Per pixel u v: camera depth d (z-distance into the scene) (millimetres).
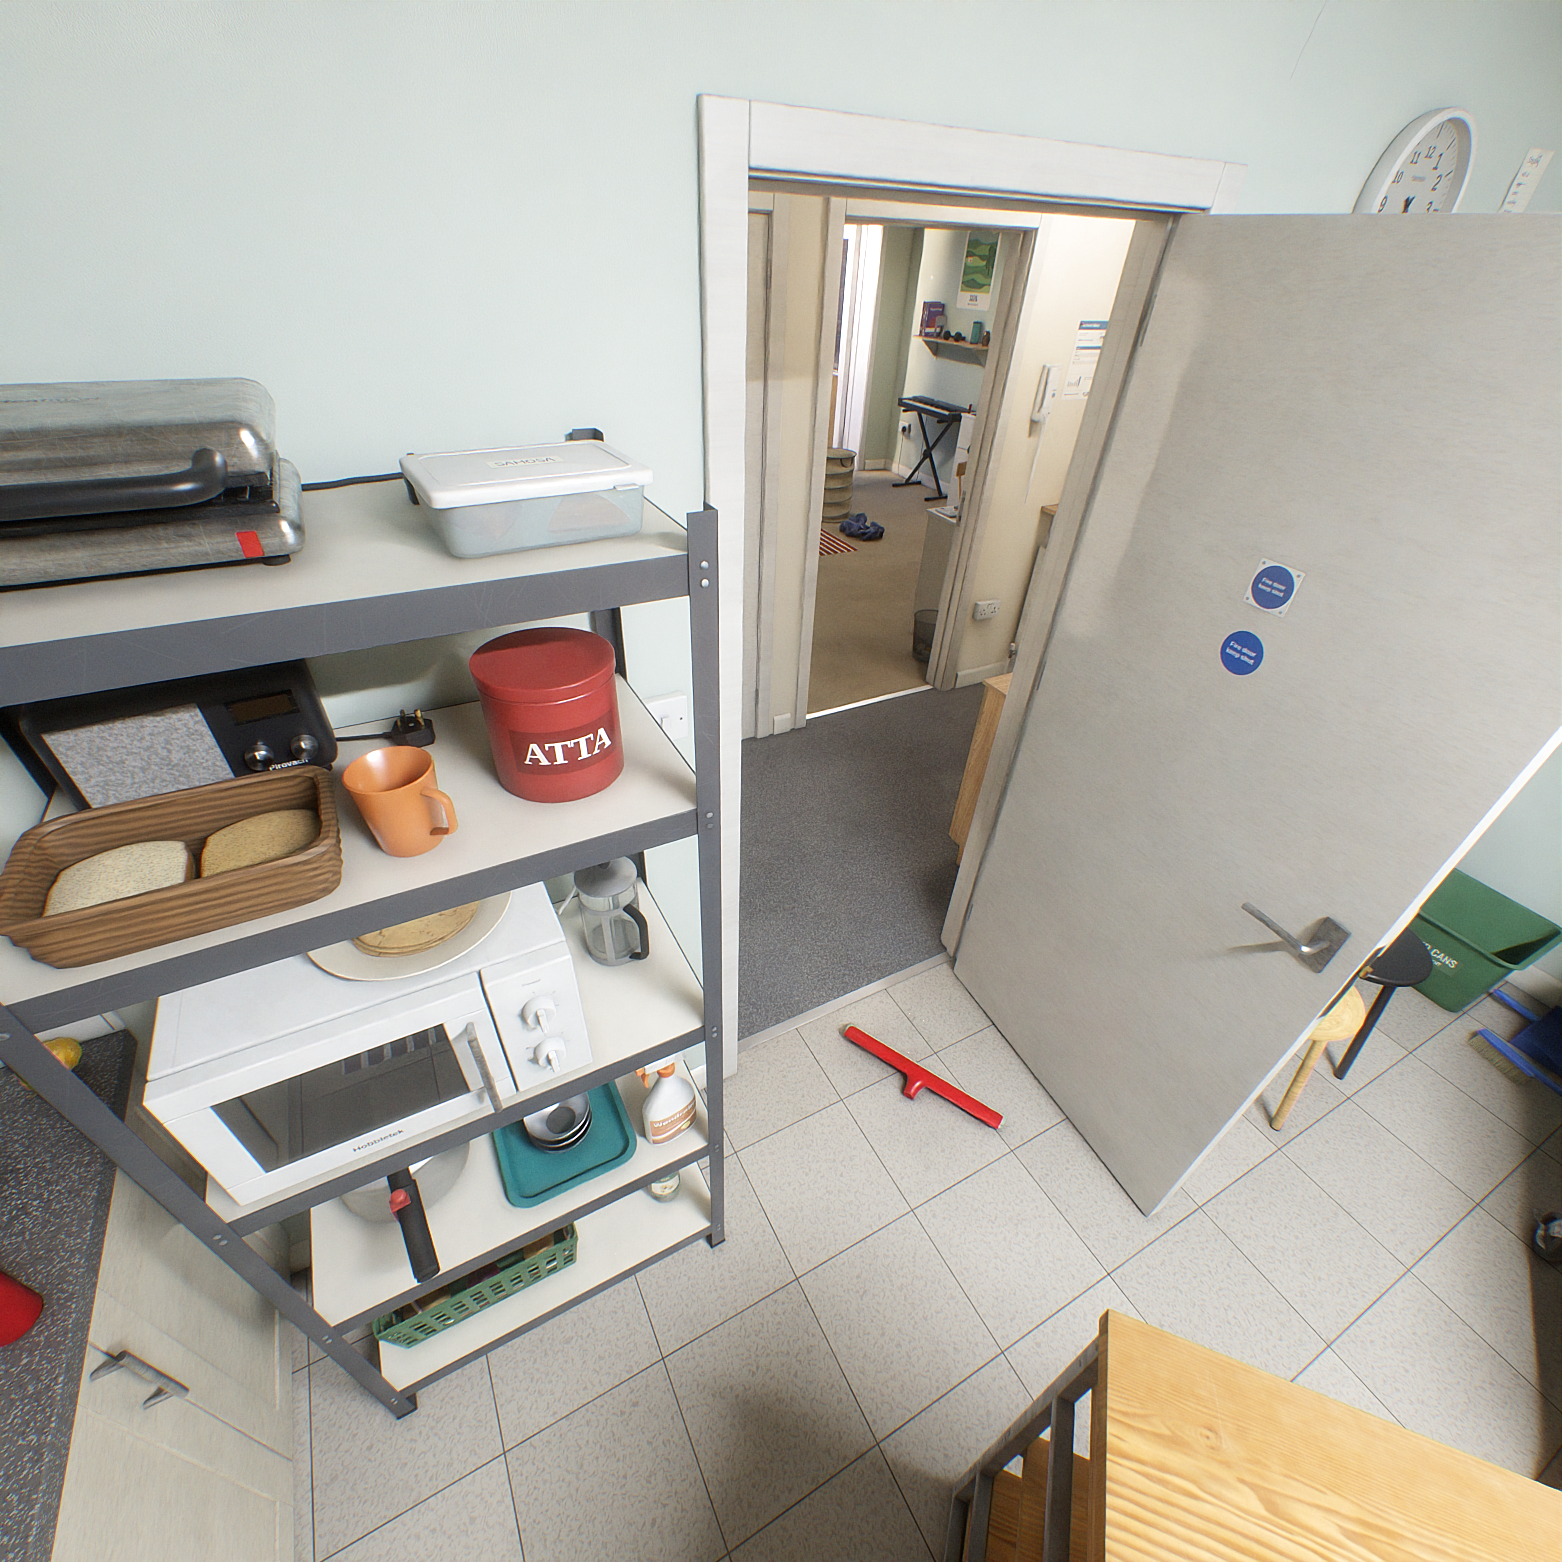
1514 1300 1706
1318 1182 1907
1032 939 1981
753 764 3319
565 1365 1539
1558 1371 1599
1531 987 2422
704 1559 1322
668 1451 1437
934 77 918
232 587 597
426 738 976
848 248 6744
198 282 719
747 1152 1912
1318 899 1240
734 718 1338
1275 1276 1727
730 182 867
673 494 1063
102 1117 745
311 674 971
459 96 731
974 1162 1914
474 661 838
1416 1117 2064
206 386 655
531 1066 1039
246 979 897
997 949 2143
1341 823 1178
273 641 575
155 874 730
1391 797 1103
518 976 924
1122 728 1539
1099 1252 1753
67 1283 856
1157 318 1268
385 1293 1207
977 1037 2217
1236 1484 700
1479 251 882
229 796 802
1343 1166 1944
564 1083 1090
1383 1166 1948
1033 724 1785
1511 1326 1663
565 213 822
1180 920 1514
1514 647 935
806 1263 1710
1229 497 1224
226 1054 820
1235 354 1164
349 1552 1312
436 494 615
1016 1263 1727
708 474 1057
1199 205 1186
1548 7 1311
